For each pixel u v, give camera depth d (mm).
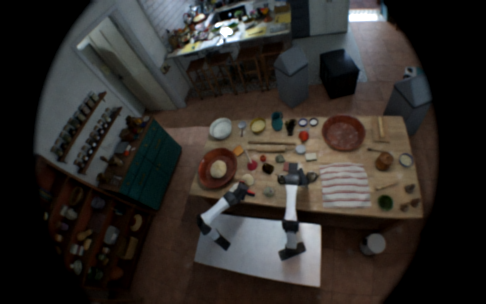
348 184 1247
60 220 1703
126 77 3403
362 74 2786
